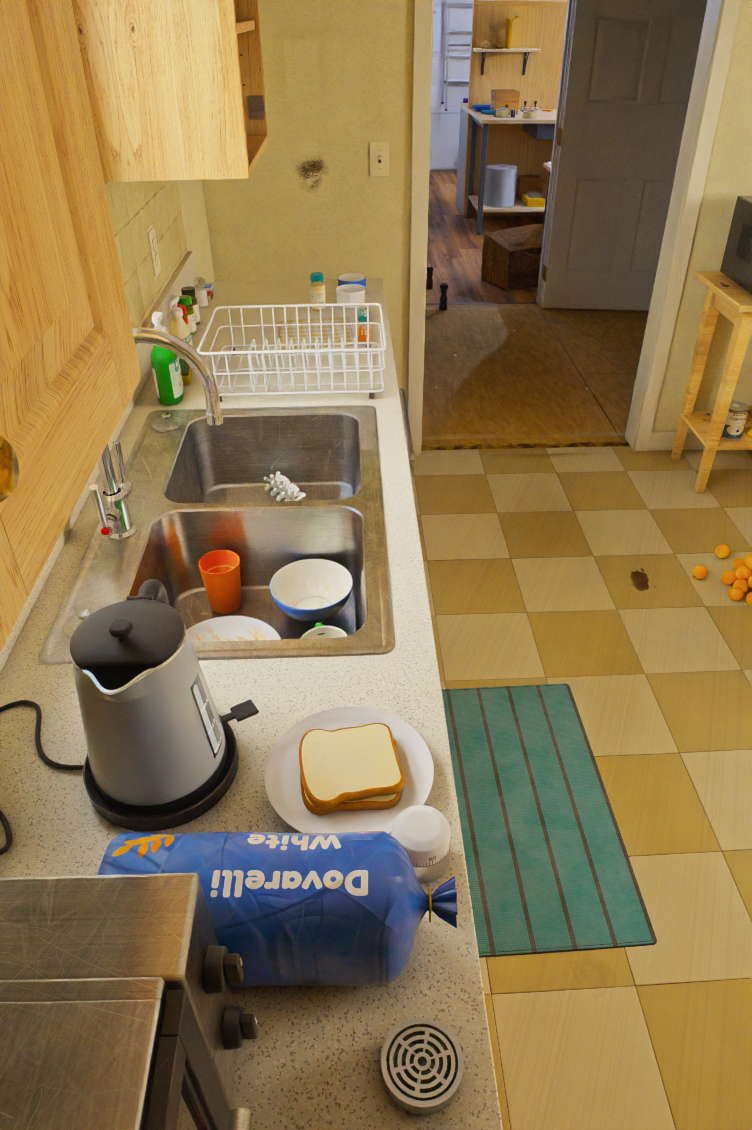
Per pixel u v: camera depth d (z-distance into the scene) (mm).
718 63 2565
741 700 2245
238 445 1743
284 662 1079
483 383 4074
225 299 2364
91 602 1183
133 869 686
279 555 1453
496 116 6161
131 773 821
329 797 859
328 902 666
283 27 2474
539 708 2221
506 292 5323
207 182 2747
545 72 6480
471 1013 703
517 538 2919
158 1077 435
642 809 1947
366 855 697
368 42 2510
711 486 3223
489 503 3119
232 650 1095
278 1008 707
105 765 828
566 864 1820
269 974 687
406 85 2590
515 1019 1544
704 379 3286
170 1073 437
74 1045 444
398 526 1351
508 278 5301
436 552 2849
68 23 540
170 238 2220
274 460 1767
